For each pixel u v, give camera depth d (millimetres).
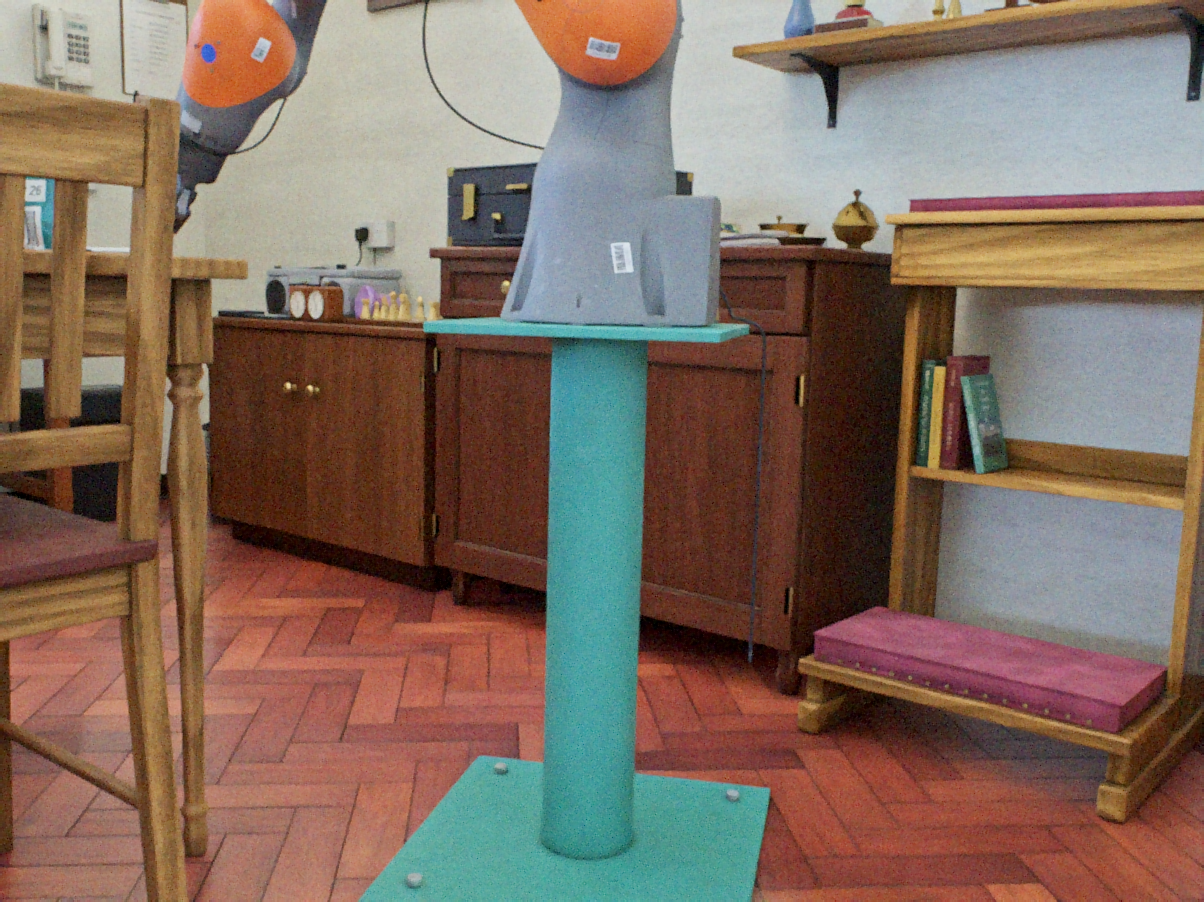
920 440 2097
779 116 2464
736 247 2033
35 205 1456
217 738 1839
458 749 1822
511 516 2472
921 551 2181
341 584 2809
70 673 2123
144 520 1164
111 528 1215
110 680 2091
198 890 1379
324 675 2150
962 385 2034
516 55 2921
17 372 1034
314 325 2869
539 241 1345
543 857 1454
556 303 1312
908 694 1798
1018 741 1918
